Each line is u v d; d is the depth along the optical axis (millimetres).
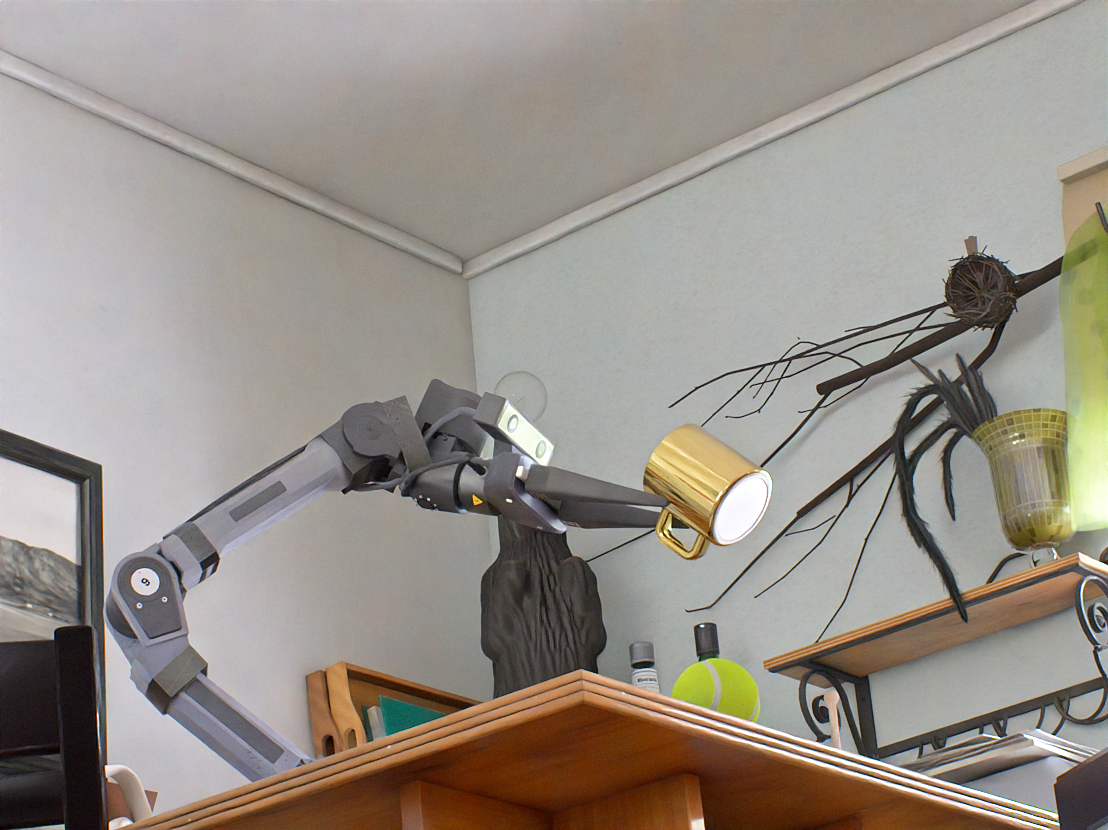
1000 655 3874
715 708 2132
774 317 4266
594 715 1992
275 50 4038
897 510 4041
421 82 4155
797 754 2137
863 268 4186
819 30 4121
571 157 4397
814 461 4153
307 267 4368
